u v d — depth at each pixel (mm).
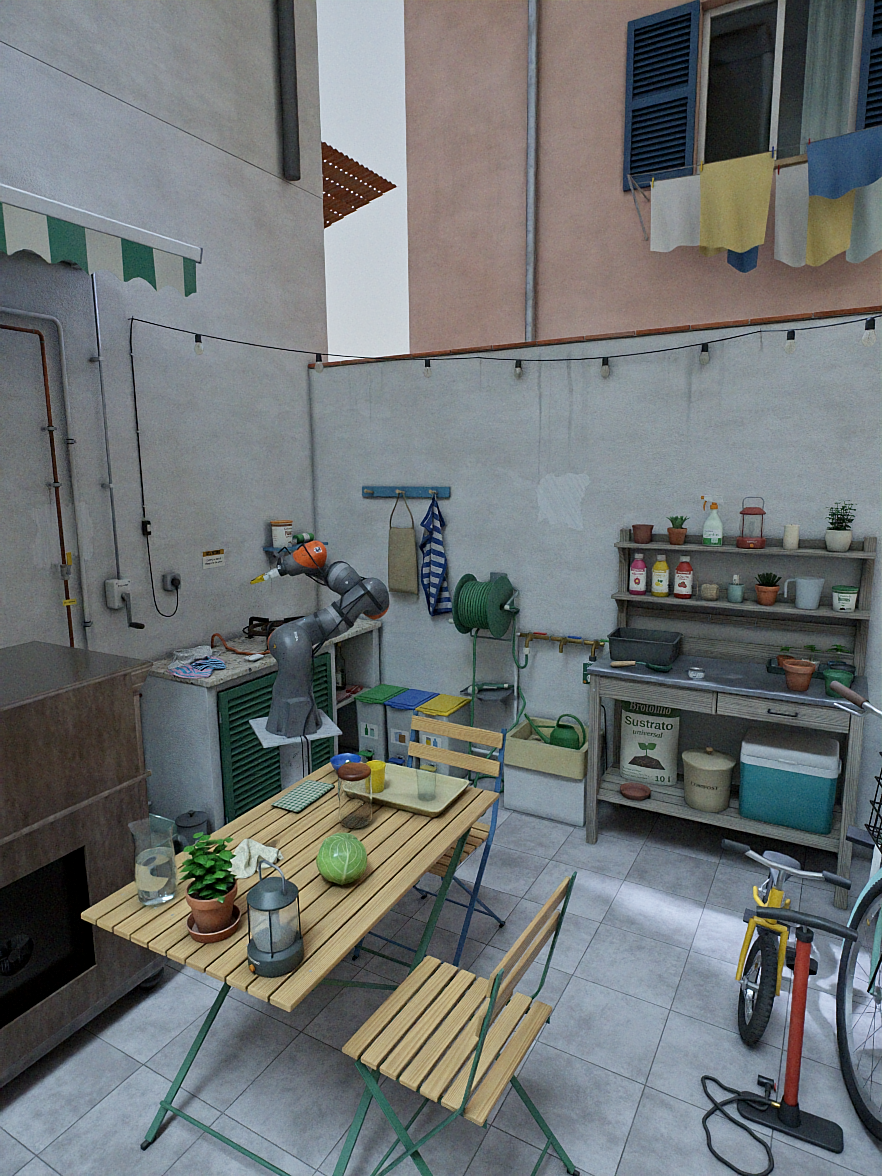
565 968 2560
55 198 2956
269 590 4239
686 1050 2196
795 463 3151
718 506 3337
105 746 2202
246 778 3477
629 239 5987
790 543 3093
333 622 3043
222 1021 2334
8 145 2781
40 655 2410
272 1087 2083
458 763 2705
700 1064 2144
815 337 3042
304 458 4422
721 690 2976
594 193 6071
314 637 3084
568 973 2537
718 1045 2214
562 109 6097
